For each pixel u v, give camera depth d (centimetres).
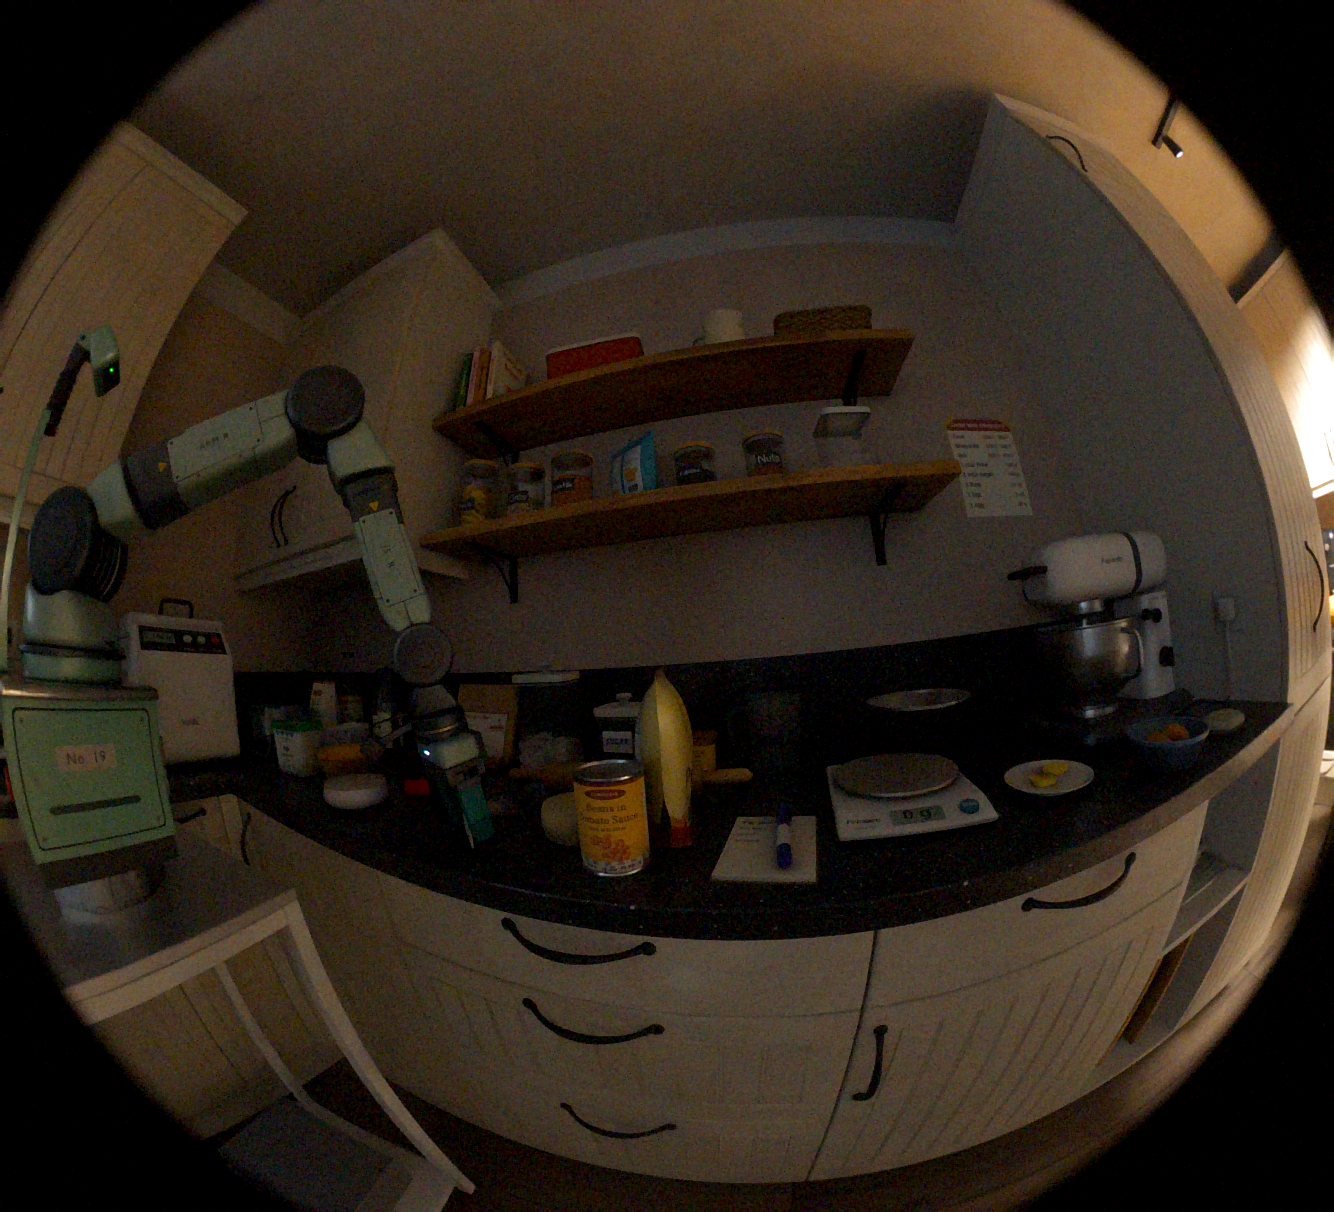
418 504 92.1
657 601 97.6
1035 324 70.4
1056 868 21.8
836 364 79.3
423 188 76.7
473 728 88.1
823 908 27.2
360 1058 22.6
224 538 90.7
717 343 76.7
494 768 78.5
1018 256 64.1
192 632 56.2
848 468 67.9
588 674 97.7
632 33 38.4
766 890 31.3
